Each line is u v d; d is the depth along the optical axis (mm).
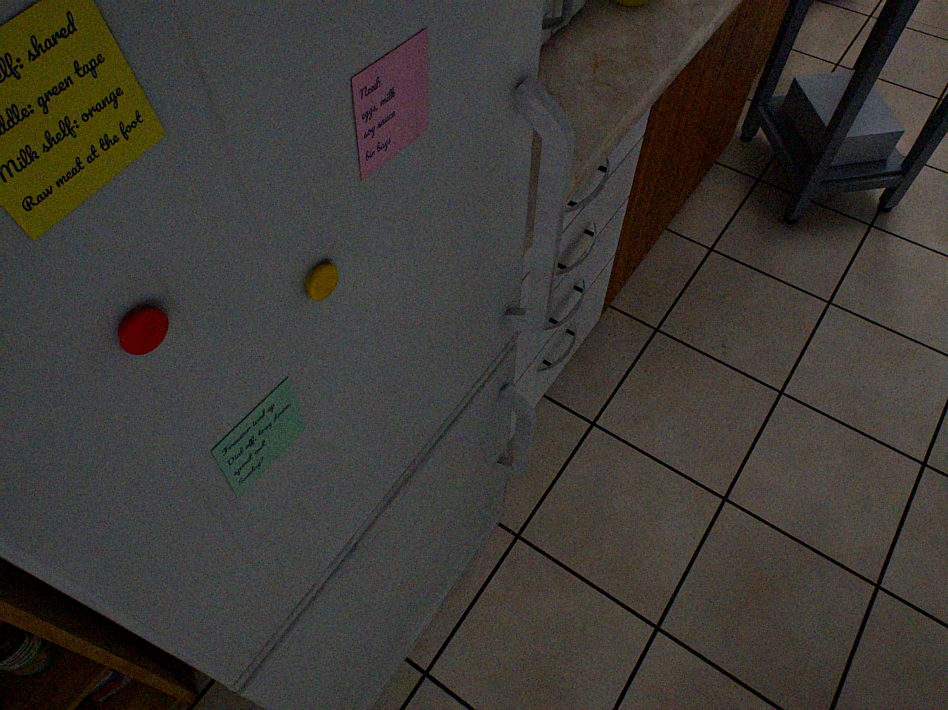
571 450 1709
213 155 371
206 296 418
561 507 1631
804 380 1814
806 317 1922
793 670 1443
